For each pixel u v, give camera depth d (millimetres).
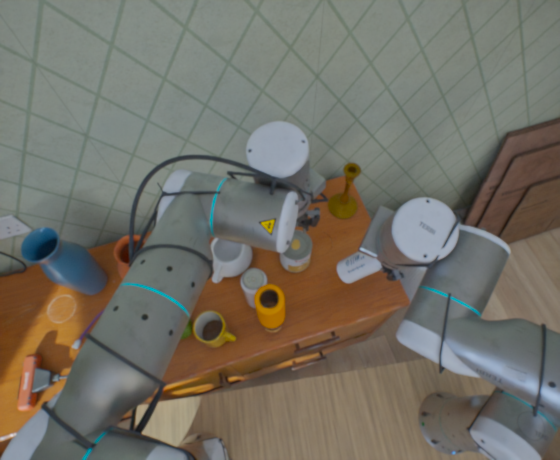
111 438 407
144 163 950
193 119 873
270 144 581
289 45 778
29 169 853
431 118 1168
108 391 422
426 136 1250
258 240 579
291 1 697
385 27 813
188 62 741
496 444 713
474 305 563
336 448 1075
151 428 1112
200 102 836
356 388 1141
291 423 1106
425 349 557
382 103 1032
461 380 1142
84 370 423
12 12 575
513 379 502
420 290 605
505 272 1929
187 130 897
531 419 718
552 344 492
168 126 868
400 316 1849
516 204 1737
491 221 1791
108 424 427
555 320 1817
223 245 1146
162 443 421
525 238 2002
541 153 1488
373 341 1802
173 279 494
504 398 760
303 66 837
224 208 573
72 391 422
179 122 868
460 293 563
